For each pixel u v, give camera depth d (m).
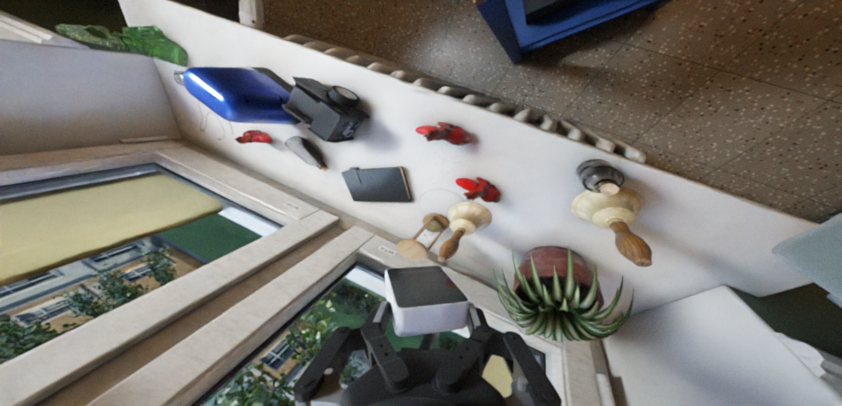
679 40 0.733
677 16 0.708
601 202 0.321
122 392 0.227
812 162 0.776
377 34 1.036
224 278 0.347
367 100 0.394
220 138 0.602
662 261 0.366
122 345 0.257
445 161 0.405
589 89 0.879
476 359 0.153
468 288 0.465
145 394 0.230
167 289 0.314
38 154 0.447
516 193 0.391
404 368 0.132
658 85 0.806
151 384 0.237
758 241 0.305
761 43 0.680
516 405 0.121
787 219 0.282
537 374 0.133
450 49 0.968
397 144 0.421
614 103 0.875
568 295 0.306
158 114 0.599
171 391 0.237
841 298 0.214
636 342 0.411
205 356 0.267
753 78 0.722
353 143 0.456
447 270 0.491
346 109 0.376
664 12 0.713
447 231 0.496
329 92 0.369
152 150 0.556
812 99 0.704
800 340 0.284
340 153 0.482
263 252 0.403
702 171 0.893
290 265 0.419
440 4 0.897
